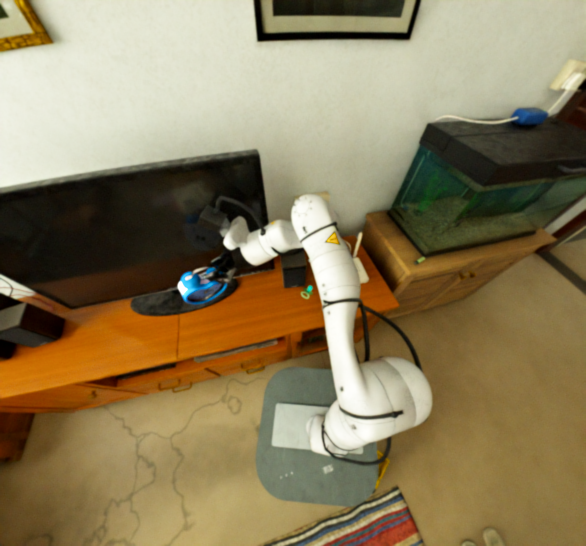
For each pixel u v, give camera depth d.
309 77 0.530
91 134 0.514
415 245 0.840
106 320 0.749
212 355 0.863
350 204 0.938
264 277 0.859
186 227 0.536
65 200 0.406
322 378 0.916
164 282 0.694
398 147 0.758
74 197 0.406
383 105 0.627
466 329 1.344
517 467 0.926
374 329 1.354
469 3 0.464
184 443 1.008
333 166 0.762
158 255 0.590
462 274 0.970
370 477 0.718
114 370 0.646
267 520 0.847
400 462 0.956
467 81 0.617
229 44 0.446
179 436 1.025
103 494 0.889
